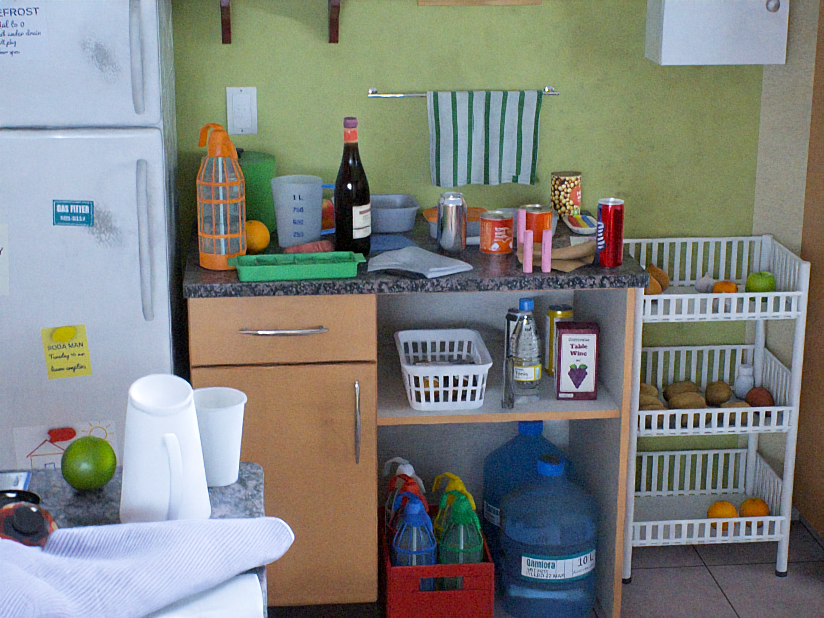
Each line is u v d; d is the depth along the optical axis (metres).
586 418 3.442
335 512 3.409
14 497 1.956
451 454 4.012
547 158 3.833
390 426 3.974
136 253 3.138
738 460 4.114
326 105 3.741
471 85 3.763
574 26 3.749
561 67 3.774
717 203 3.910
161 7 3.189
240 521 1.820
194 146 3.736
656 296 3.603
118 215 3.112
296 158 3.769
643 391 3.879
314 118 3.747
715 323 3.999
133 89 2.996
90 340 3.178
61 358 3.181
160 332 3.188
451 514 3.542
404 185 3.815
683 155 3.866
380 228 3.631
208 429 2.037
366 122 3.762
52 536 1.753
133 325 3.179
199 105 3.710
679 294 3.610
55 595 1.589
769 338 4.026
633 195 3.882
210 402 2.109
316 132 3.757
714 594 3.747
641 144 3.847
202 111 3.715
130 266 3.144
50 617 1.587
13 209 3.088
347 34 3.699
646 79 3.803
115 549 1.743
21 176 3.071
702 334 4.004
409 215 3.629
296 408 3.333
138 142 3.076
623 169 3.861
